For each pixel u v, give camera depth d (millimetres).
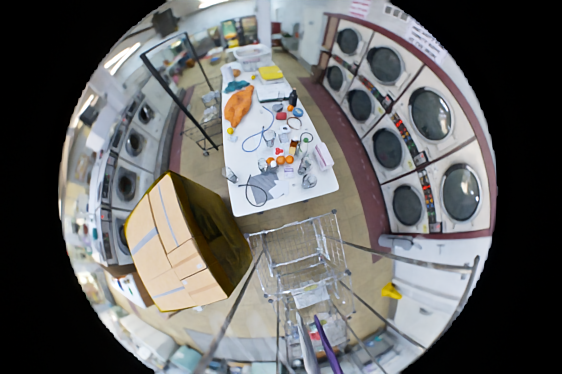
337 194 1704
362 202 1677
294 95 865
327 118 2002
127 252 594
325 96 2156
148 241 569
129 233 567
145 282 481
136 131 995
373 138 1477
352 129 1963
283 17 1414
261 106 1002
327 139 1896
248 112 986
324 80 2048
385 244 1375
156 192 664
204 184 1735
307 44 1707
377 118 1292
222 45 3109
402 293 976
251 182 847
